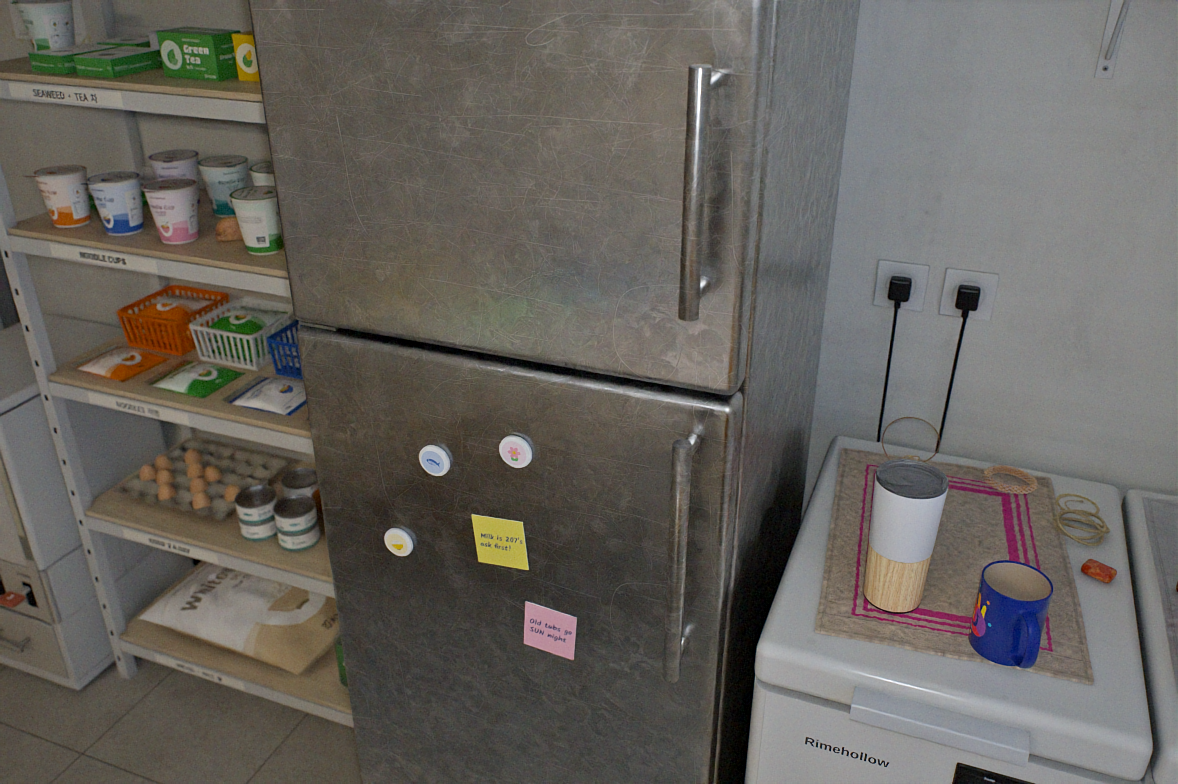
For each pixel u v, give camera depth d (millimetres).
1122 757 1133
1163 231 1534
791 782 1347
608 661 1361
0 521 2223
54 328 2413
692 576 1245
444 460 1309
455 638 1458
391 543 1411
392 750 1629
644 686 1355
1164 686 1199
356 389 1324
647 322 1117
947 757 1232
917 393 1793
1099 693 1187
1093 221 1565
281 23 1131
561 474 1255
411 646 1502
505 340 1200
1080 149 1529
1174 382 1620
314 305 1290
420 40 1076
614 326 1135
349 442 1370
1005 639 1206
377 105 1130
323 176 1199
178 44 1699
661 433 1172
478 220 1144
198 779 2197
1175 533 1474
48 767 2228
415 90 1103
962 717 1184
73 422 2258
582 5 993
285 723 2343
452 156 1121
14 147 2383
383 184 1171
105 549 2411
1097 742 1137
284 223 1252
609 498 1242
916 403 1802
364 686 1586
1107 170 1527
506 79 1057
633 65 1000
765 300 1182
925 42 1547
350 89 1134
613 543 1270
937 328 1729
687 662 1308
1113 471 1719
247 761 2242
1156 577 1383
